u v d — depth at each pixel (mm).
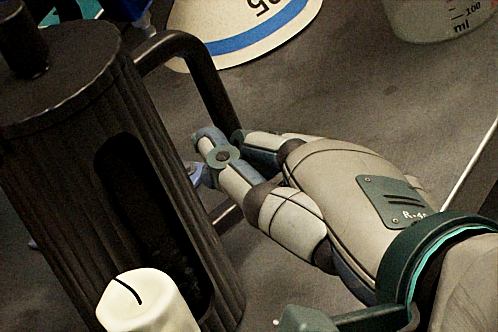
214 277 738
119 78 650
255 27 1004
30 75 660
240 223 844
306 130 900
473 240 475
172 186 696
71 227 677
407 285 487
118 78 649
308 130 899
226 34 1007
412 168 819
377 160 568
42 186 659
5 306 872
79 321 827
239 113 952
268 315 761
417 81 895
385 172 559
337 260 529
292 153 565
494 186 857
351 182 542
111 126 650
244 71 997
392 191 542
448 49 911
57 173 652
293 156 563
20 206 685
